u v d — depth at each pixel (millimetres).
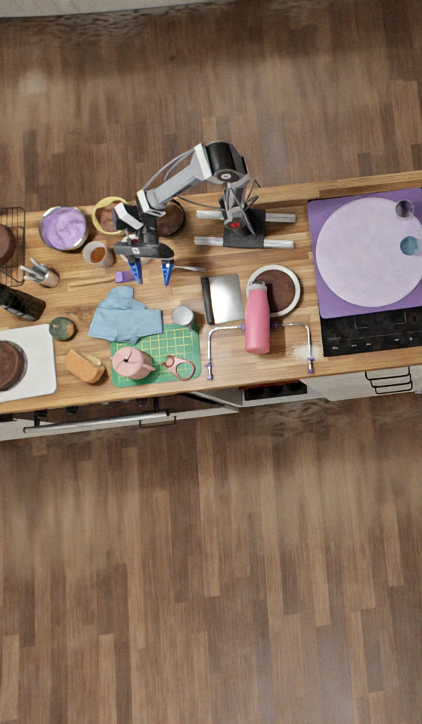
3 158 3061
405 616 2740
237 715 2687
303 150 3059
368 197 2040
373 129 3073
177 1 3066
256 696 2698
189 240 2035
